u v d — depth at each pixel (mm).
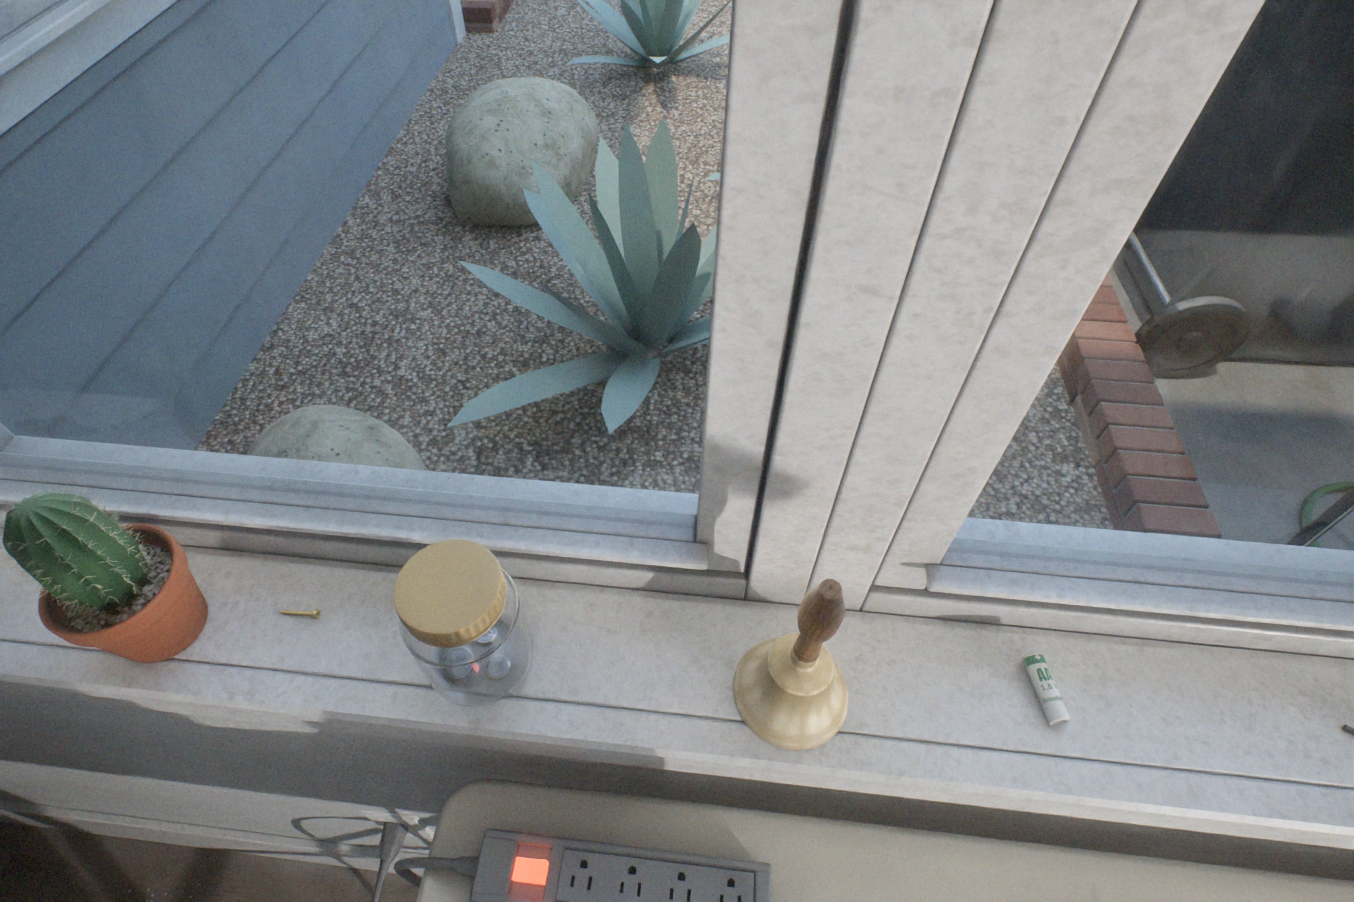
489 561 476
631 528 543
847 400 396
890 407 396
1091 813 552
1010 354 366
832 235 319
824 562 526
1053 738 511
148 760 838
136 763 858
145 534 543
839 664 546
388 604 581
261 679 543
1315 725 515
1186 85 262
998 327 354
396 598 460
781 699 492
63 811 1163
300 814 989
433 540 538
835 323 356
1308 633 531
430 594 462
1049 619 552
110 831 1222
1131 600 502
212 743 745
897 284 335
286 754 745
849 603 568
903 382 381
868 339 362
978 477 443
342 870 1231
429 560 477
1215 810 481
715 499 491
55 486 572
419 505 557
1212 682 535
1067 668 542
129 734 754
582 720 522
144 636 513
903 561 524
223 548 615
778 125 290
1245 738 510
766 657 502
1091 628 555
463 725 521
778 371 394
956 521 480
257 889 1214
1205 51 253
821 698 491
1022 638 558
